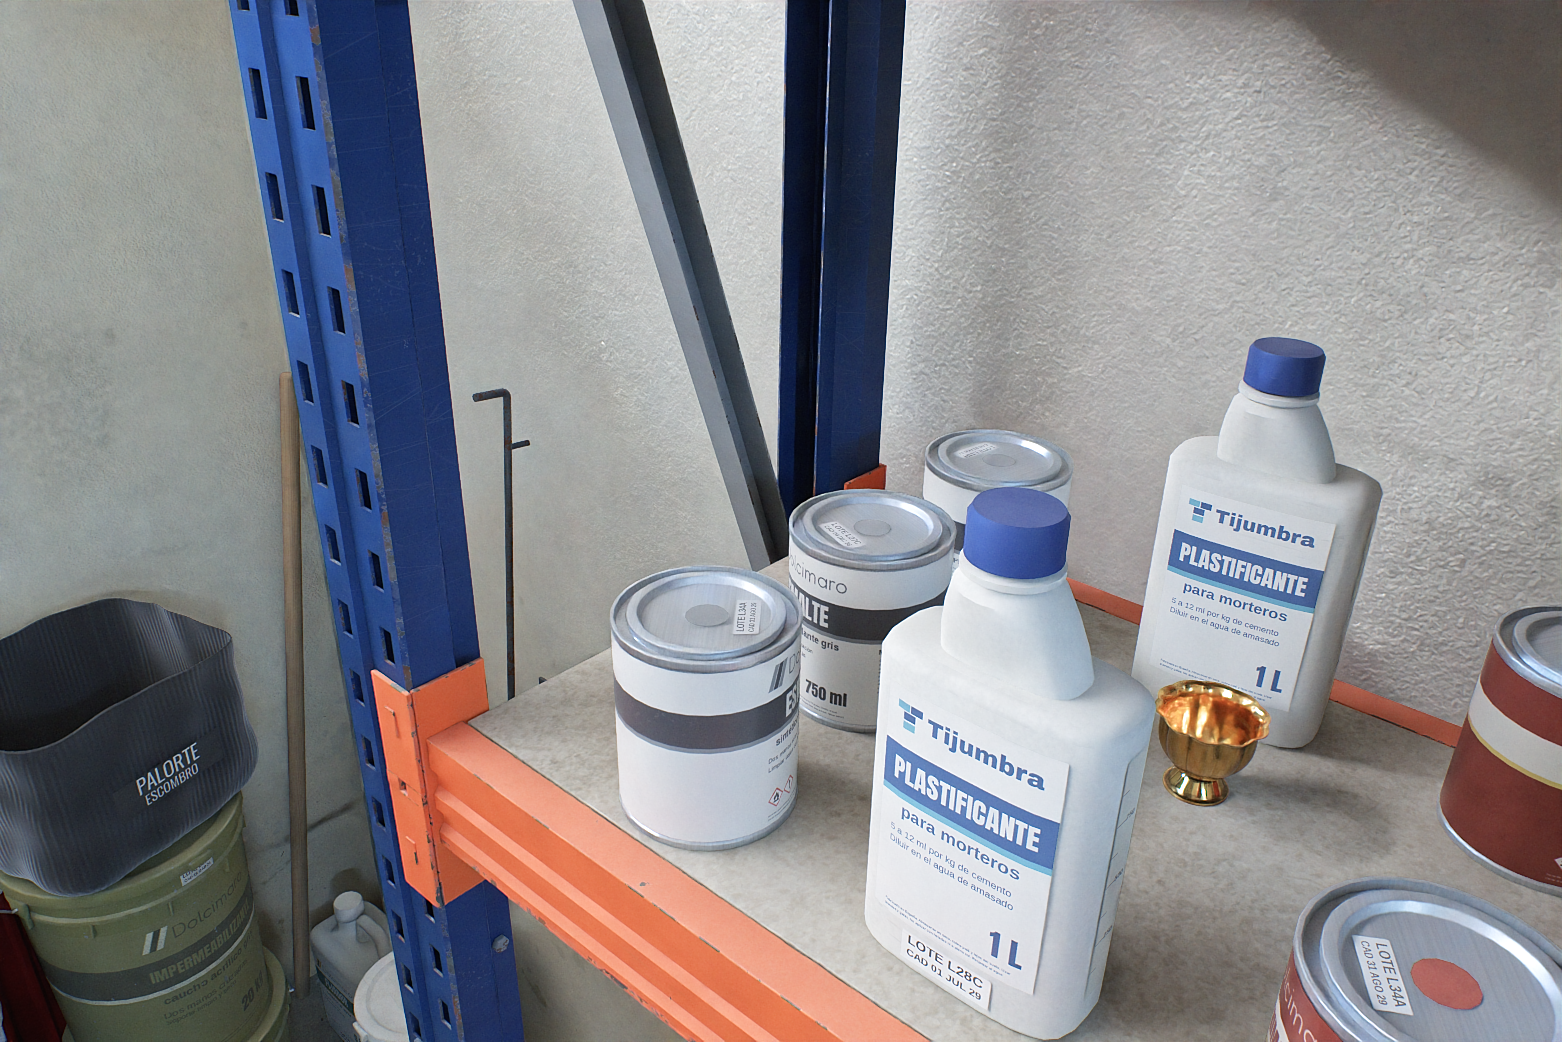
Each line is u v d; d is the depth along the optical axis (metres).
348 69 0.550
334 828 2.211
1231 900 0.602
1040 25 0.862
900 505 0.740
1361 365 0.791
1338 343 0.796
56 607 1.705
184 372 1.740
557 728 0.719
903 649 0.499
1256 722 0.664
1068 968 0.501
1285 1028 0.425
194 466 1.795
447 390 0.670
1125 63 0.830
